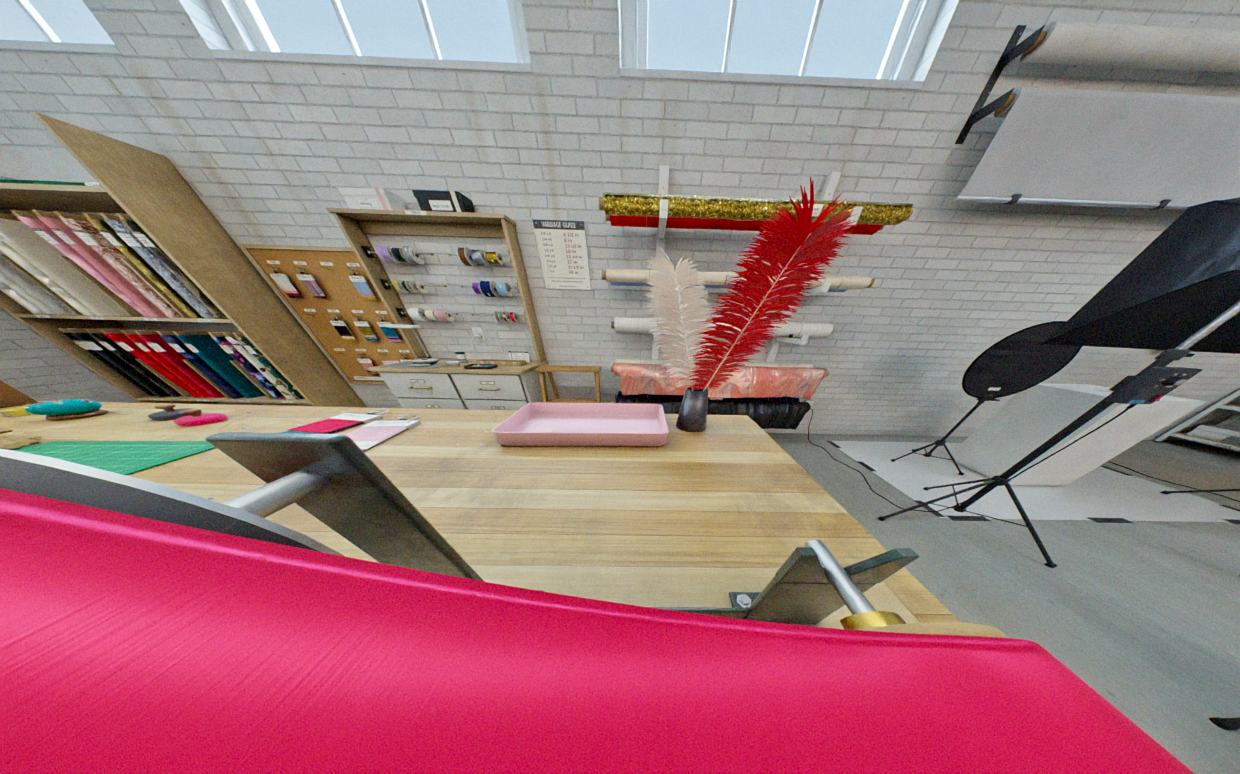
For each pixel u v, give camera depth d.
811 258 0.311
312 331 1.872
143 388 1.901
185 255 1.388
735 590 0.224
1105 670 0.811
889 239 1.551
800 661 0.065
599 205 1.225
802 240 0.288
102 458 0.413
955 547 1.253
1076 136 1.198
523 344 1.955
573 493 0.366
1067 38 1.043
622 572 0.237
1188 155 1.237
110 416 0.579
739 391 1.809
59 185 1.179
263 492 0.077
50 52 1.128
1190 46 1.056
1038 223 1.505
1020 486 1.757
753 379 1.760
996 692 0.069
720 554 0.276
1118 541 1.316
